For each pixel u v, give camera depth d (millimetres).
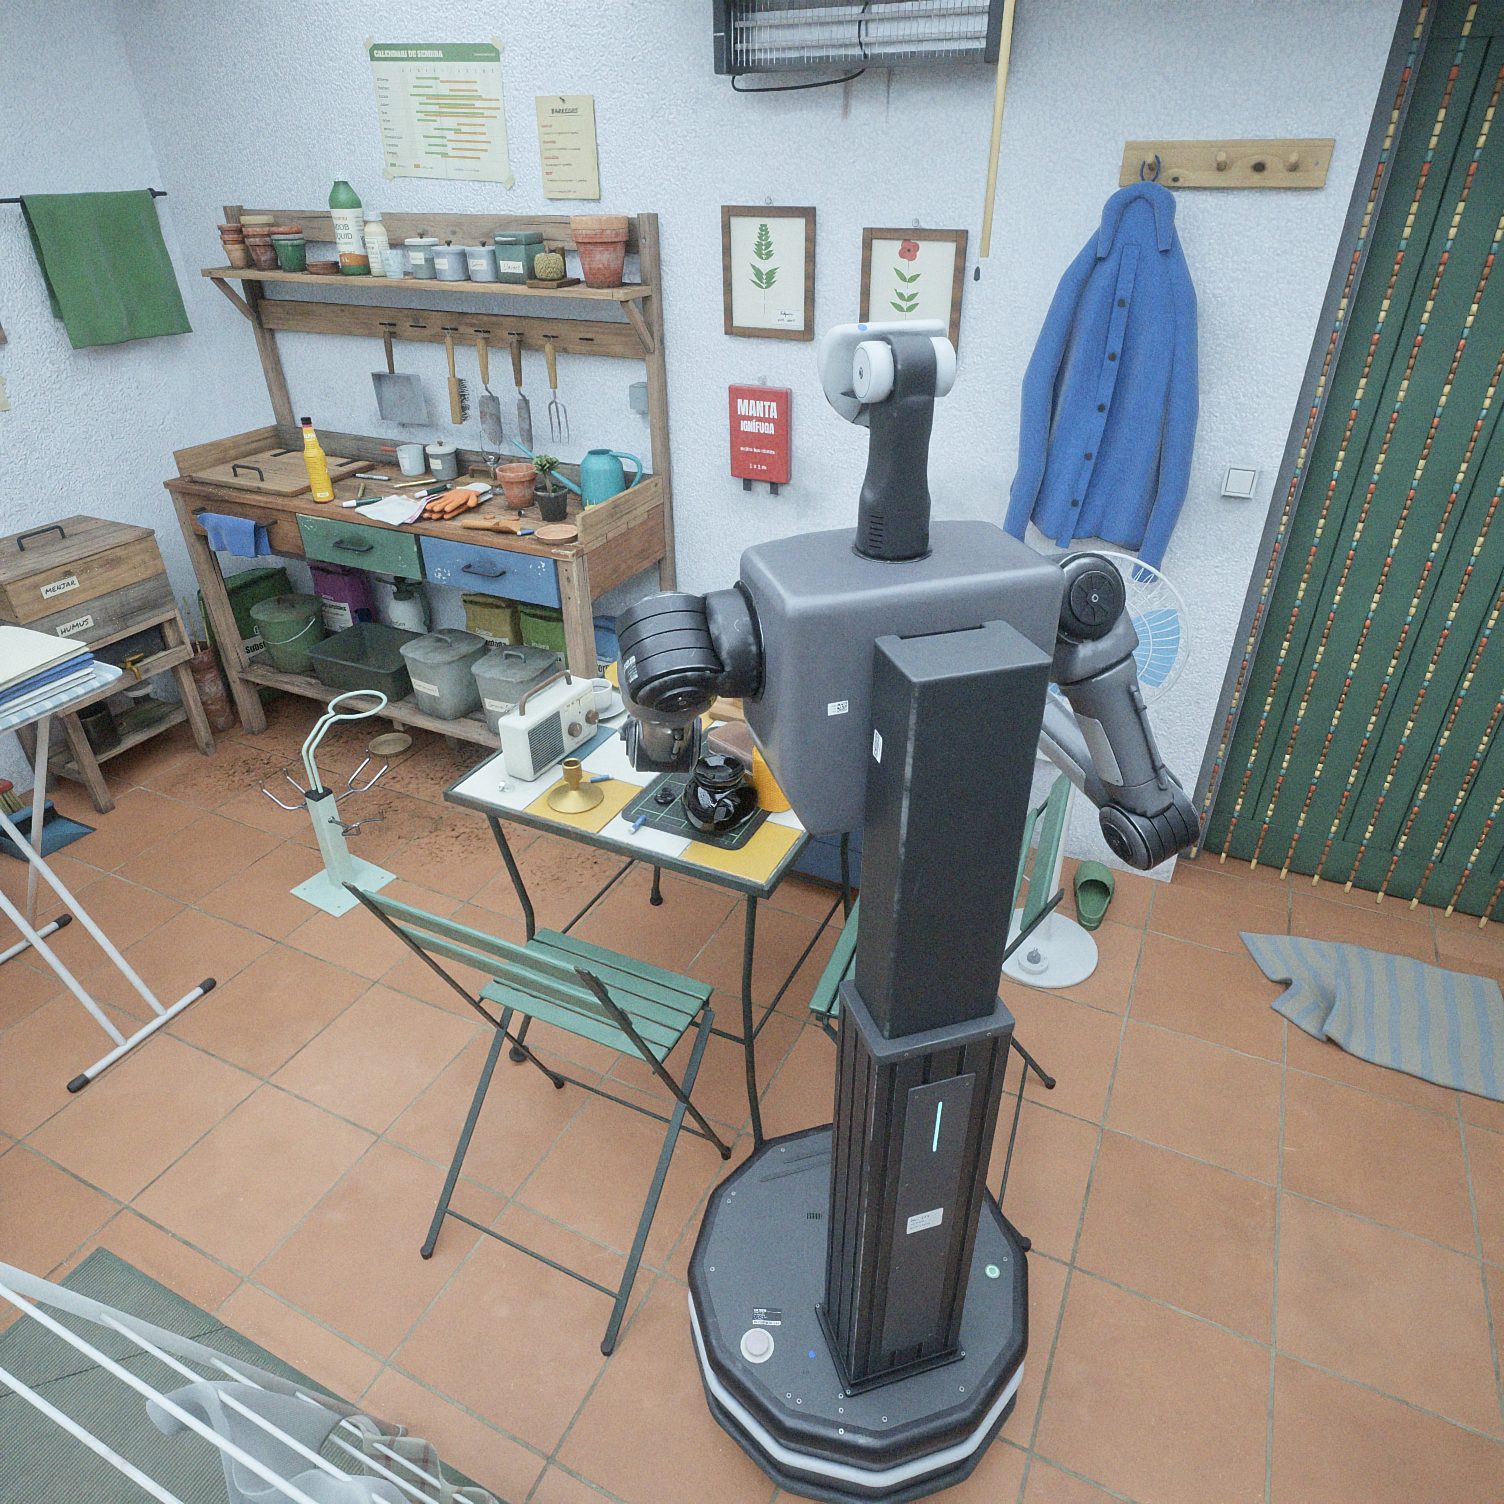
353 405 3193
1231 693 2522
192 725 3270
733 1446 1543
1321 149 1834
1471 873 2524
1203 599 2322
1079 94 1974
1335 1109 2069
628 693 981
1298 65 1810
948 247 2192
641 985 1769
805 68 2073
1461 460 2132
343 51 2629
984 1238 1557
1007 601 943
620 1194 1916
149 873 2784
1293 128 1854
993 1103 1133
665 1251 1817
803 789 983
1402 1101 2085
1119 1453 1530
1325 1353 1653
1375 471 2077
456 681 2949
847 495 2591
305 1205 1902
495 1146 2011
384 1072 2175
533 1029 2278
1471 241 1959
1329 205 1884
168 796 3118
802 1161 1678
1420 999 2319
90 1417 1583
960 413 2366
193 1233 1855
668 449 2737
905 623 922
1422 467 2037
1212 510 2223
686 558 2905
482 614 3127
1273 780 2638
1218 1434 1551
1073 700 1140
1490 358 2031
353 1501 864
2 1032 2286
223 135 2924
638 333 2516
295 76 2727
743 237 2379
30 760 3082
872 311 2330
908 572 938
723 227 2382
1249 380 2074
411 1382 1627
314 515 2770
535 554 2481
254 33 2722
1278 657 2486
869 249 2260
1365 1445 1536
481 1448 1543
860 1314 1279
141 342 3163
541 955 1345
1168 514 2171
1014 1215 1871
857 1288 1253
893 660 863
